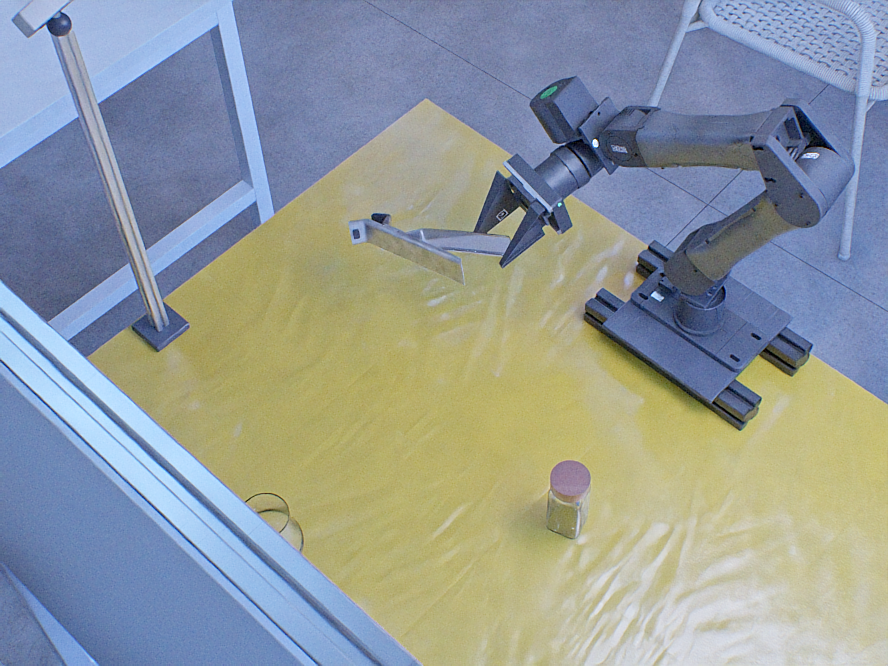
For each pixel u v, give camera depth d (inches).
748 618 65.90
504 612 66.48
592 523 69.19
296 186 128.92
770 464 70.90
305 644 29.98
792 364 73.18
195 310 78.02
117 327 119.72
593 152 69.03
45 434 35.25
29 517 48.81
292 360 75.74
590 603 66.62
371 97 135.65
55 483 39.25
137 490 32.43
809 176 60.38
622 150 67.00
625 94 134.80
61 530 44.70
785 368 73.87
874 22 115.18
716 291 71.64
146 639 46.30
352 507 70.16
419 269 79.29
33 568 59.20
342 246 80.49
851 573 67.13
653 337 73.67
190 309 78.07
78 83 61.49
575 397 73.72
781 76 135.61
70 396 34.10
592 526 69.09
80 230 126.51
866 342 116.31
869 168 128.02
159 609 39.84
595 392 73.87
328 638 30.10
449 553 68.45
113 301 111.73
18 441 39.39
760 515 69.17
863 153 129.16
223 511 32.00
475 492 70.46
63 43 59.51
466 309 77.46
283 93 136.37
